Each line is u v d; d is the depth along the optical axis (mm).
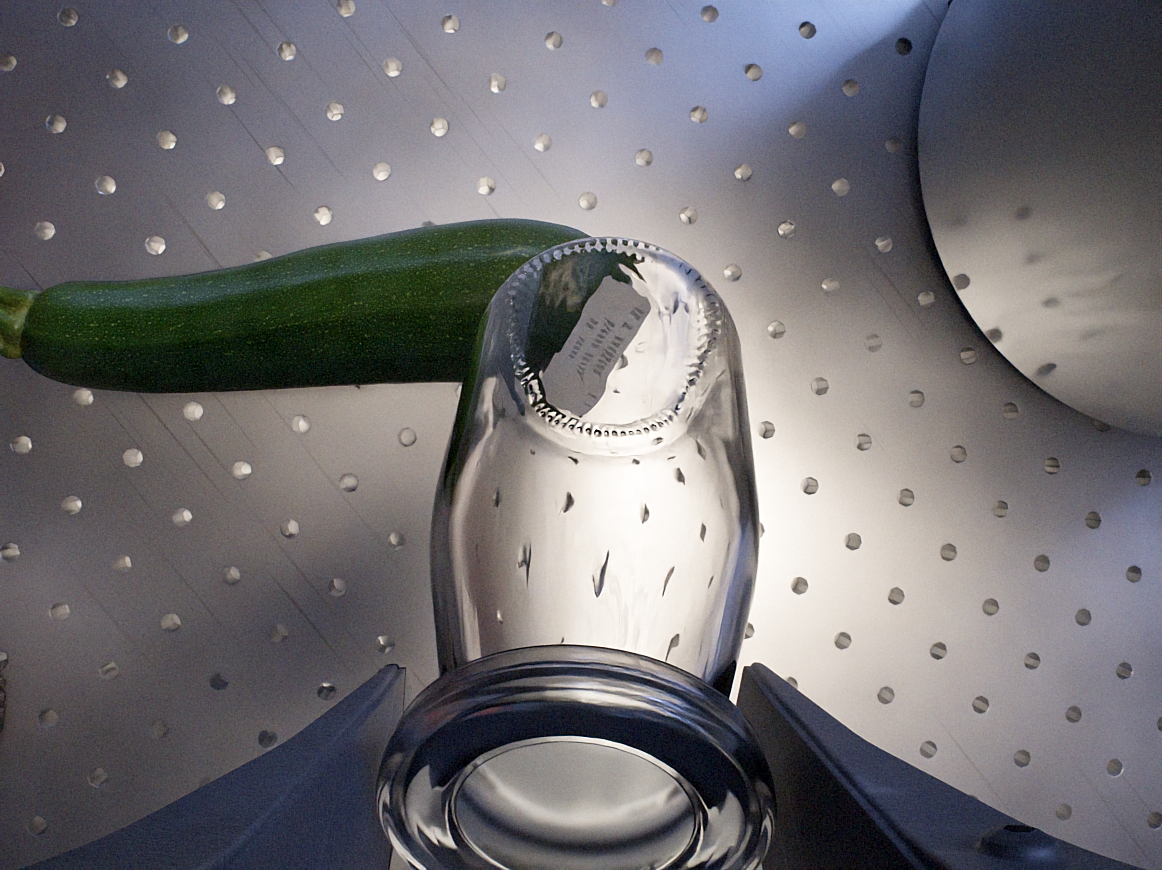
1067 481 363
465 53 343
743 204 352
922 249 358
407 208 341
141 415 333
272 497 337
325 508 338
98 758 332
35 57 329
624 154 348
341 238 339
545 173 345
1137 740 366
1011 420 361
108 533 332
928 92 336
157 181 333
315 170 338
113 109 332
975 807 90
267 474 337
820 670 355
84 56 331
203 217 335
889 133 357
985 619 360
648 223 349
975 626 360
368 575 340
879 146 356
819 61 354
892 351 357
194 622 335
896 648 357
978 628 360
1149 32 206
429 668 342
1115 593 365
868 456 356
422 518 342
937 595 359
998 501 366
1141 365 273
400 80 340
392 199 340
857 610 356
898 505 357
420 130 341
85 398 341
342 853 110
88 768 331
